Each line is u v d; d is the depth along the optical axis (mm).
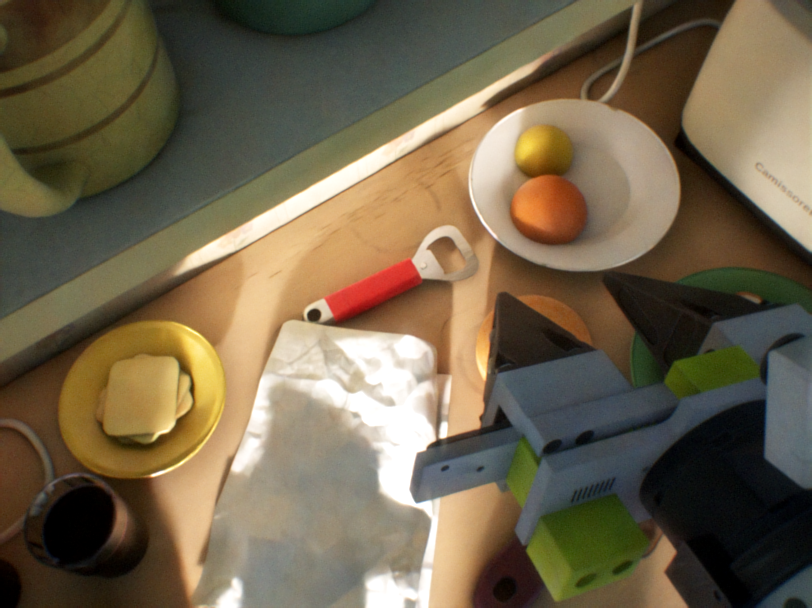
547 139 732
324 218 752
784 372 194
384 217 749
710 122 694
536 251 703
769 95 620
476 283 713
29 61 215
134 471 634
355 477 628
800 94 595
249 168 274
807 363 190
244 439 658
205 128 283
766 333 297
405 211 750
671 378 267
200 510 637
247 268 733
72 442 648
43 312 262
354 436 631
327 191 753
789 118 615
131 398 660
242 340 701
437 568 607
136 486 648
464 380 673
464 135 786
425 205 752
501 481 278
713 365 264
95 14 220
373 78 289
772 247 712
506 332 299
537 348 286
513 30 295
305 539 615
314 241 742
